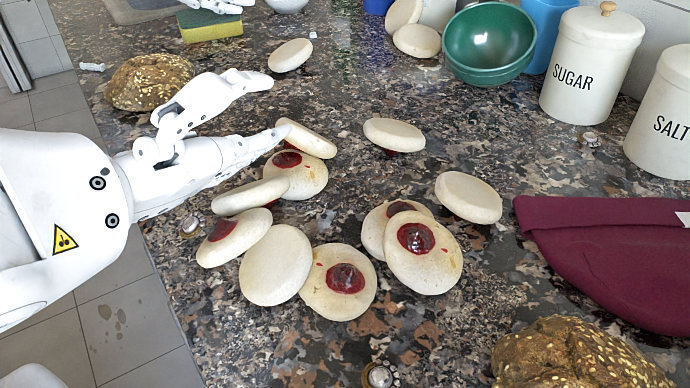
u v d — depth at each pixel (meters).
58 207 0.225
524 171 0.492
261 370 0.329
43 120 2.176
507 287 0.381
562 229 0.416
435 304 0.369
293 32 0.759
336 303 0.350
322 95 0.609
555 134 0.542
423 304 0.369
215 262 0.362
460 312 0.364
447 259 0.373
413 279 0.362
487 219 0.406
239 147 0.341
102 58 0.696
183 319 0.360
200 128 0.554
